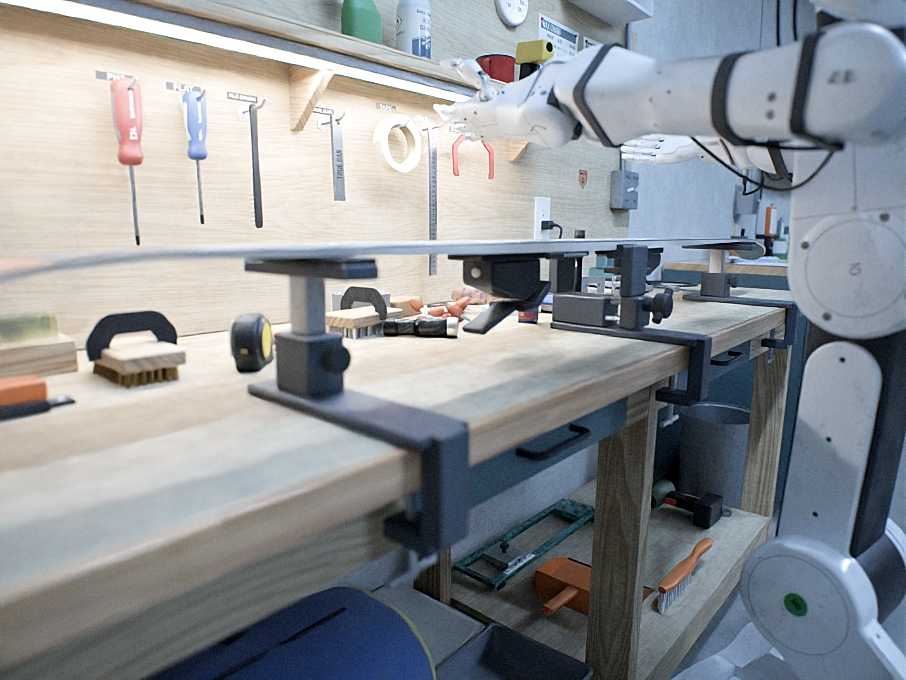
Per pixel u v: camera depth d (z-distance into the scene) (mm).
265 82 1012
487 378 708
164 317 721
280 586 476
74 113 804
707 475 2055
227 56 956
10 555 313
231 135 979
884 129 495
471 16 1370
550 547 1606
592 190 1871
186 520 358
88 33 803
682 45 2309
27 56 754
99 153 835
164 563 337
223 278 1000
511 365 776
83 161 821
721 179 2805
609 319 997
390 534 525
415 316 1199
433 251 648
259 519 381
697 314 1254
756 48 2997
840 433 710
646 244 1049
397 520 528
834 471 720
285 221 1075
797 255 701
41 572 299
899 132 510
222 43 837
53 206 800
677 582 1364
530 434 609
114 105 807
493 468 676
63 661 358
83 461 445
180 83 906
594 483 2062
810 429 739
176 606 411
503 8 1426
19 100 754
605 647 1101
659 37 2150
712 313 1271
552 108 746
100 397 615
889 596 725
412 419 516
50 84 778
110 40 825
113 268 869
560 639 1267
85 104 813
